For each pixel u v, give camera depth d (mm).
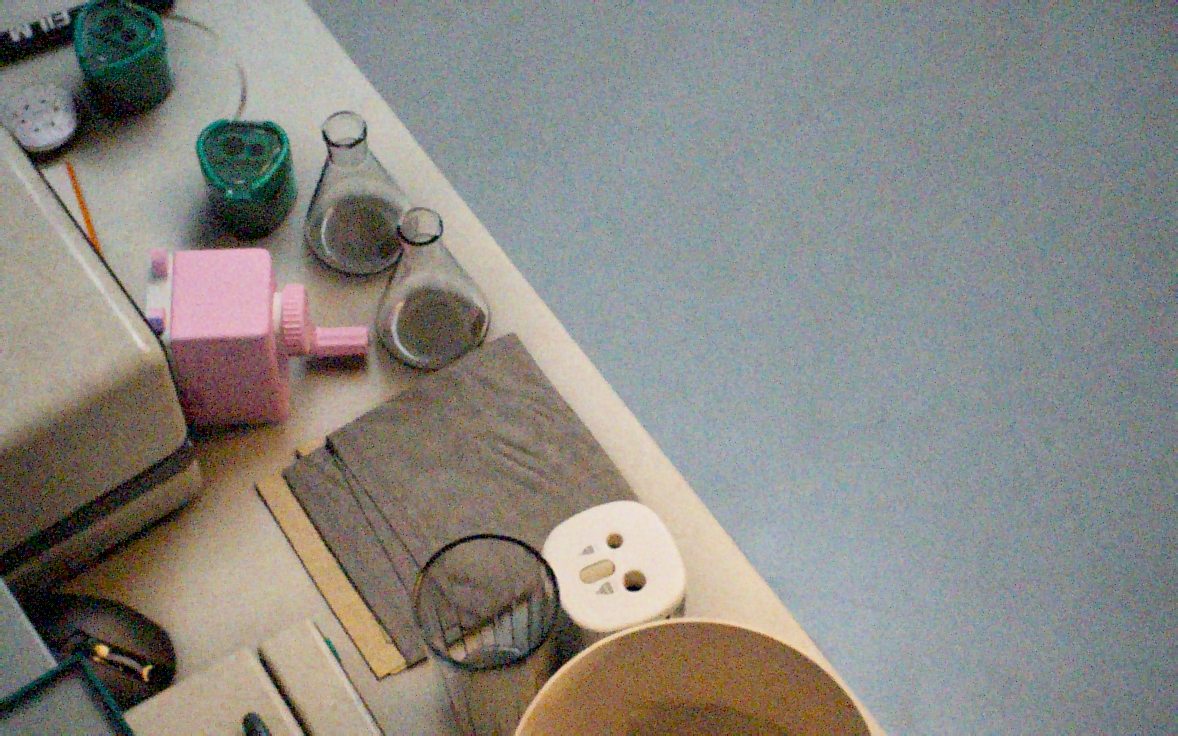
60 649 1690
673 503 1762
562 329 1820
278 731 1644
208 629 1731
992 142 2933
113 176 1880
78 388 1610
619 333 2842
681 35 3003
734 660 1580
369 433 1776
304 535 1755
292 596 1739
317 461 1772
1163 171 2912
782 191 2913
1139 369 2809
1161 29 2991
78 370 1613
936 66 2977
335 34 3015
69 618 1697
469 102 2972
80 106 1906
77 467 1653
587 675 1562
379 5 3030
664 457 1777
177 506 1753
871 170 2922
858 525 2740
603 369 2824
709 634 1561
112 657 1694
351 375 1808
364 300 1833
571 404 1795
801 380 2813
